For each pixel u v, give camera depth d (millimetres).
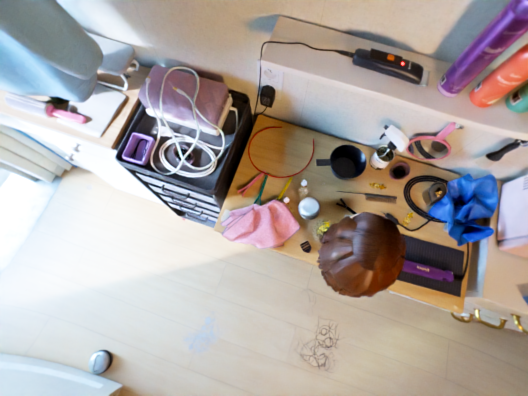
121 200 1822
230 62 940
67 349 1581
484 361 1586
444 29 625
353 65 670
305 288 1683
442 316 1645
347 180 1060
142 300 1656
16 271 1696
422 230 1010
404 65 629
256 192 1044
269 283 1689
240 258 1727
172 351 1582
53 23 605
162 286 1679
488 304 983
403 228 1012
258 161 1079
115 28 962
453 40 640
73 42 643
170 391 1527
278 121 1127
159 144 1032
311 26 702
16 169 1710
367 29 680
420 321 1637
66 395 1347
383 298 1671
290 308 1651
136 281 1685
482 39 530
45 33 604
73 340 1593
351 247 628
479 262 977
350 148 1042
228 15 771
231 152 1018
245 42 841
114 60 954
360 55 641
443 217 958
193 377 1547
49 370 1477
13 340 1599
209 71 1016
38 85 790
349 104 941
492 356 1594
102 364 1516
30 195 1821
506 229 928
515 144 817
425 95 649
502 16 502
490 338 1618
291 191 1047
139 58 1074
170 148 1028
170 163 1011
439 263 975
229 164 1042
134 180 1388
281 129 1117
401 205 1035
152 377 1545
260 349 1590
